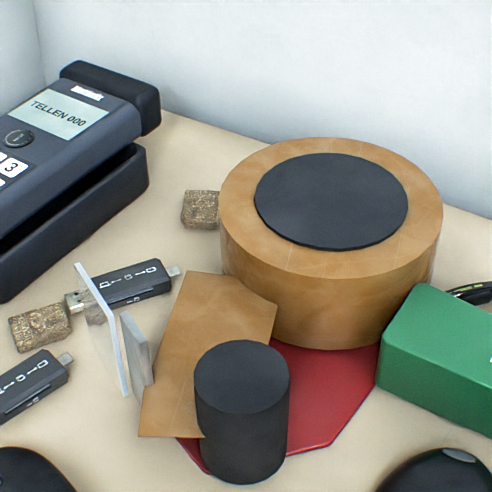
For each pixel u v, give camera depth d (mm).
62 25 580
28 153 426
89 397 372
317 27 465
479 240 451
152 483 337
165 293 424
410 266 362
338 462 343
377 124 484
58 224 428
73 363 388
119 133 456
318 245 366
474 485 305
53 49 602
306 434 352
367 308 368
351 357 384
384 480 318
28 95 618
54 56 606
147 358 329
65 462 345
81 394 374
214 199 472
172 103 568
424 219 382
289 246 369
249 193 399
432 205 390
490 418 338
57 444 352
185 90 554
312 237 370
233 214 387
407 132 476
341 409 361
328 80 484
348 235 370
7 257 404
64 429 358
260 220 383
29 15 585
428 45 432
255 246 369
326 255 364
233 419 299
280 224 377
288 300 368
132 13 536
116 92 467
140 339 322
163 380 342
